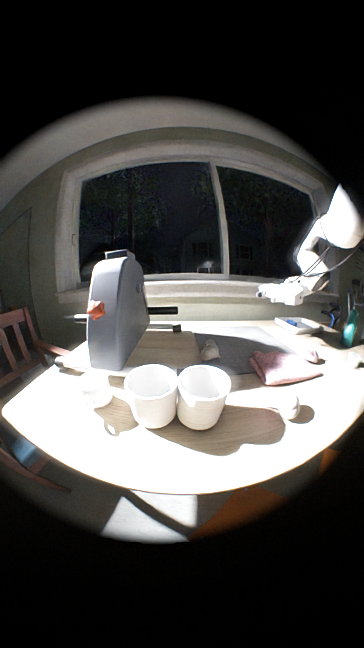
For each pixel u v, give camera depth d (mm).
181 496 297
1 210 680
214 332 577
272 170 436
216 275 827
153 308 470
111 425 185
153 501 275
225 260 789
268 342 428
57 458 101
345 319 584
